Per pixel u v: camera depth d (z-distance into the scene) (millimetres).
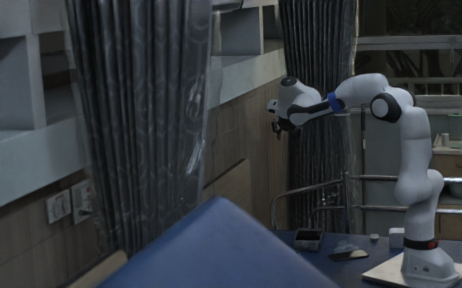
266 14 5452
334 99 3039
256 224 1592
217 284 1312
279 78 4685
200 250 1371
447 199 4891
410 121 2882
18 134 2064
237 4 3356
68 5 1974
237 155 3937
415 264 2954
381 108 2882
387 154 5381
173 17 1884
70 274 2387
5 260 2065
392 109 2873
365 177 3559
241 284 1357
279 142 4713
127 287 1161
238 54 4200
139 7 1883
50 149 2190
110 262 1713
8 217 2074
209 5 1906
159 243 1319
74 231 2405
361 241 3461
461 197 4875
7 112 2132
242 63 3855
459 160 4718
